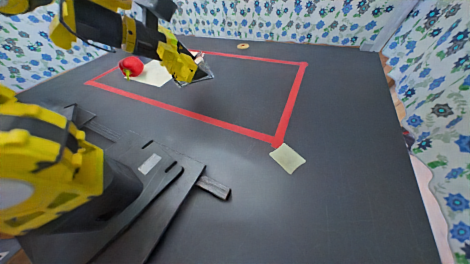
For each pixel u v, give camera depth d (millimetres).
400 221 196
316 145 284
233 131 327
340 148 275
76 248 181
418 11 388
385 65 683
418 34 367
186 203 236
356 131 297
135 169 247
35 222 136
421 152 243
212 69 530
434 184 213
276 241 194
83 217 161
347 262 175
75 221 156
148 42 241
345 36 533
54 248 183
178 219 222
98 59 705
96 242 183
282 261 181
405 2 395
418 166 896
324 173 247
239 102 392
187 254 194
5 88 114
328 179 240
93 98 475
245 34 690
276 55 556
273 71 481
